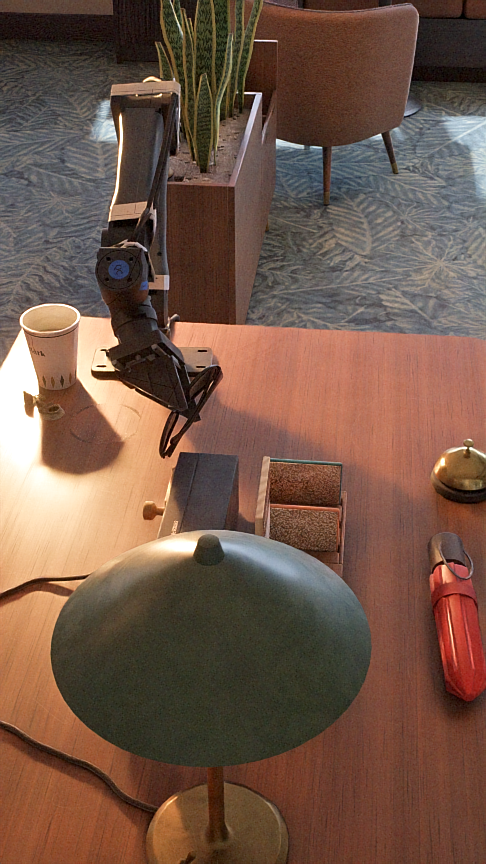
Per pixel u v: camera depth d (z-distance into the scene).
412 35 4.259
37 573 1.373
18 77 5.799
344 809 1.093
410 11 4.192
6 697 1.212
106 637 0.841
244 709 0.799
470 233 4.239
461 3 5.428
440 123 5.212
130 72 5.858
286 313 3.738
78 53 6.135
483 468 1.474
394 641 1.277
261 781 1.120
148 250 1.520
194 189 2.871
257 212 3.535
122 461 1.561
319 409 1.665
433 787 1.114
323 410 1.663
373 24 4.076
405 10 4.175
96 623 0.856
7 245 4.173
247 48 3.319
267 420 1.642
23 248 4.152
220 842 1.034
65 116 5.315
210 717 0.796
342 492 1.430
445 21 5.494
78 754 1.149
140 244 1.471
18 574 1.372
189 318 3.093
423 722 1.181
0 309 3.771
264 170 3.697
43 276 3.966
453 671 1.186
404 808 1.094
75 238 4.220
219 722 0.795
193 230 2.938
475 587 1.349
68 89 5.638
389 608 1.321
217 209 2.896
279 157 4.876
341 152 4.921
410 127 5.171
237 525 1.446
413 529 1.438
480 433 1.612
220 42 3.205
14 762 1.141
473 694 1.175
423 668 1.243
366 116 4.309
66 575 1.370
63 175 4.722
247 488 1.510
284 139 4.384
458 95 5.534
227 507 1.332
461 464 1.474
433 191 4.566
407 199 4.501
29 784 1.119
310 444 1.592
